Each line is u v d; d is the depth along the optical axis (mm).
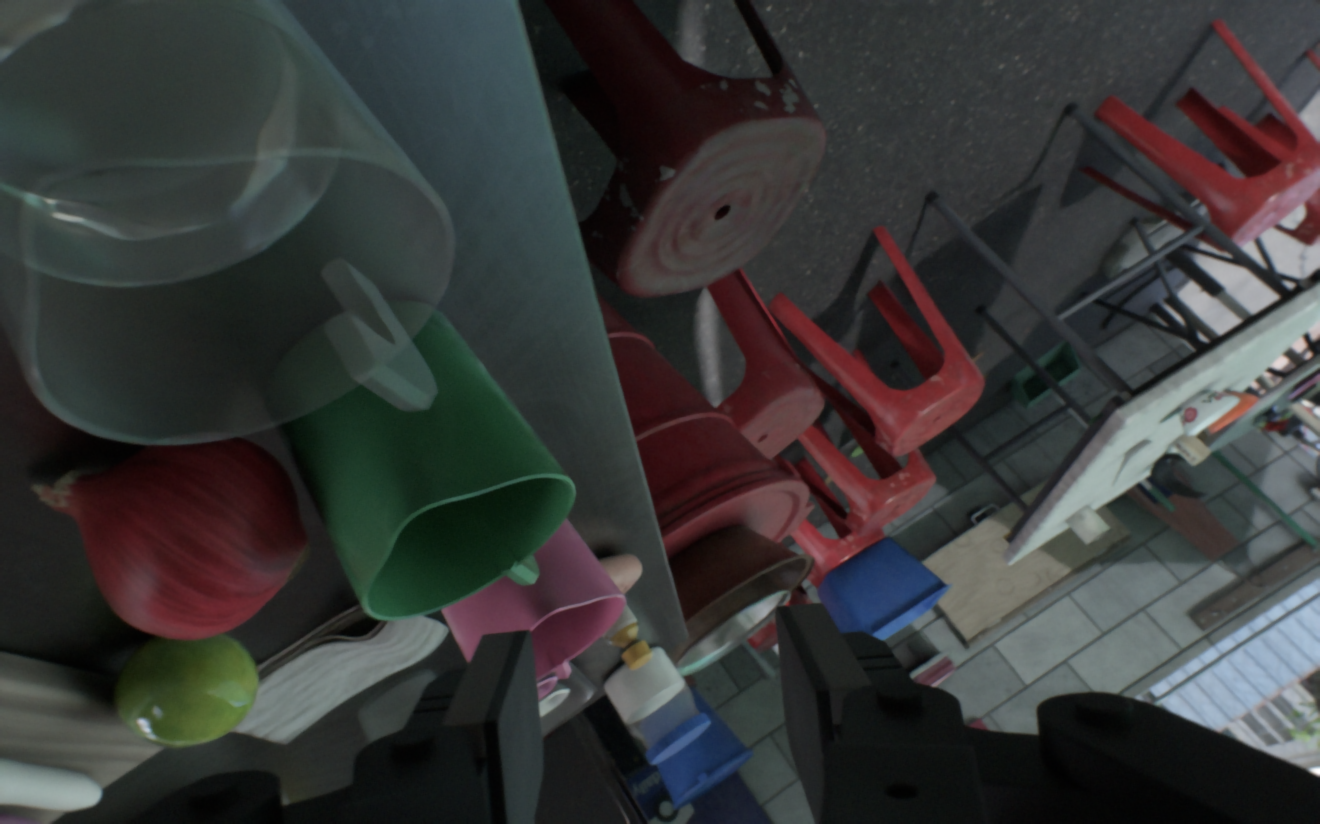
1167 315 4861
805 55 1932
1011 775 110
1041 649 4719
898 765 92
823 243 2591
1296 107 3893
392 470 376
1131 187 3590
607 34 1158
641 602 1019
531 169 412
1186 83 3118
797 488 1526
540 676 620
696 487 1406
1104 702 110
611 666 1158
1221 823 92
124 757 579
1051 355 4866
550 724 1132
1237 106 3530
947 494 5028
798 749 149
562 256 471
